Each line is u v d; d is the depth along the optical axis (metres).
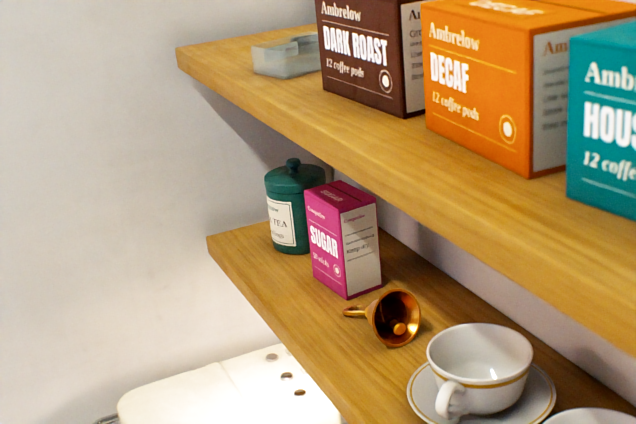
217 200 1.285
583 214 0.513
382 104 0.756
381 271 1.100
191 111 1.222
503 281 0.957
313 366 0.917
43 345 1.243
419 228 1.120
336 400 0.871
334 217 0.999
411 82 0.724
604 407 0.795
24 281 1.199
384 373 0.882
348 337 0.955
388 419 0.809
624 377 0.799
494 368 0.833
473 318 0.968
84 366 1.282
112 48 1.145
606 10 0.563
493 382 0.745
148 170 1.223
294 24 1.245
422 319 0.977
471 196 0.556
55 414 1.288
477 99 0.613
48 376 1.262
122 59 1.156
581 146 0.514
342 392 0.857
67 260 1.216
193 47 1.137
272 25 1.231
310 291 1.067
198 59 1.059
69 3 1.103
